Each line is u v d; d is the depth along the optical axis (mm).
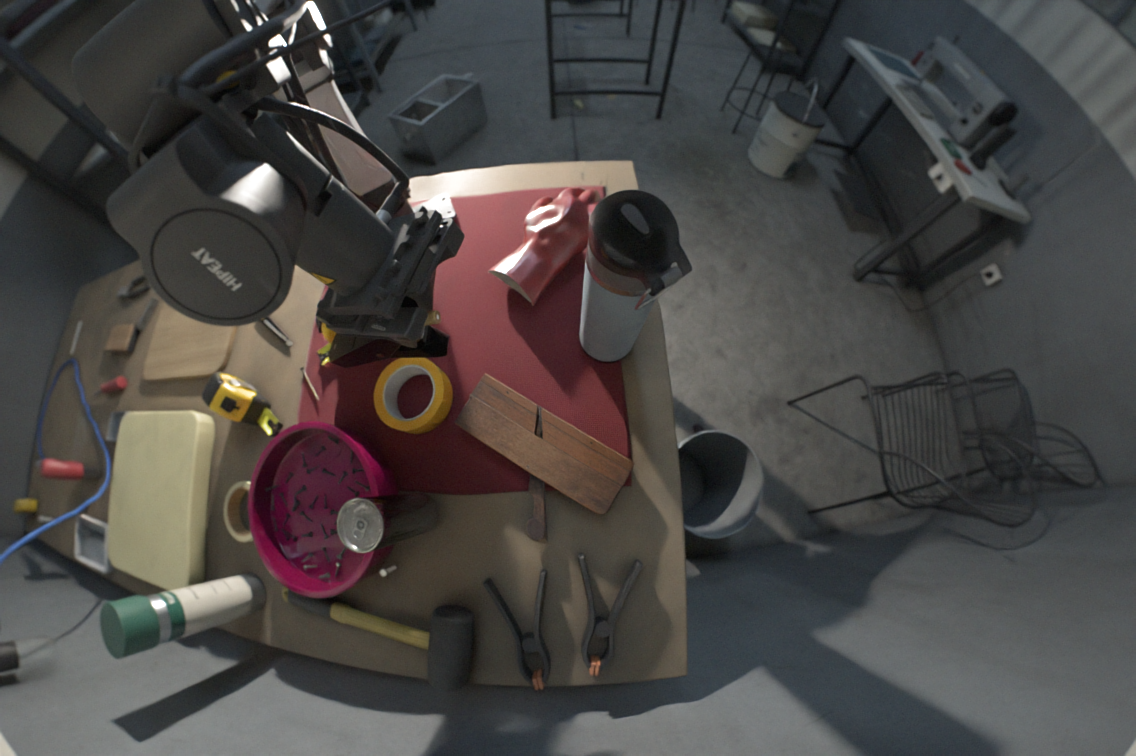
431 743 293
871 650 370
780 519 1195
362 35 1958
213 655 355
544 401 475
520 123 1819
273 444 407
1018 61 547
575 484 420
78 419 486
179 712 211
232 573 406
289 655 427
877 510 1178
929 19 853
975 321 1138
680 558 415
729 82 1977
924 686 249
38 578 295
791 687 347
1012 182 724
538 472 424
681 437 1297
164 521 388
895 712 231
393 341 286
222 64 60
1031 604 277
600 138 1760
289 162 124
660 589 405
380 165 387
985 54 676
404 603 403
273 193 97
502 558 420
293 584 359
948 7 721
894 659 327
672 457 451
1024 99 601
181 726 193
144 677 236
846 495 1205
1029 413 869
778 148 1502
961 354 1238
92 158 540
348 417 474
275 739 236
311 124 173
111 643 170
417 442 463
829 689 318
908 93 905
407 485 446
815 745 232
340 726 291
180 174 61
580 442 436
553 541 426
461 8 2505
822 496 1210
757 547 1168
